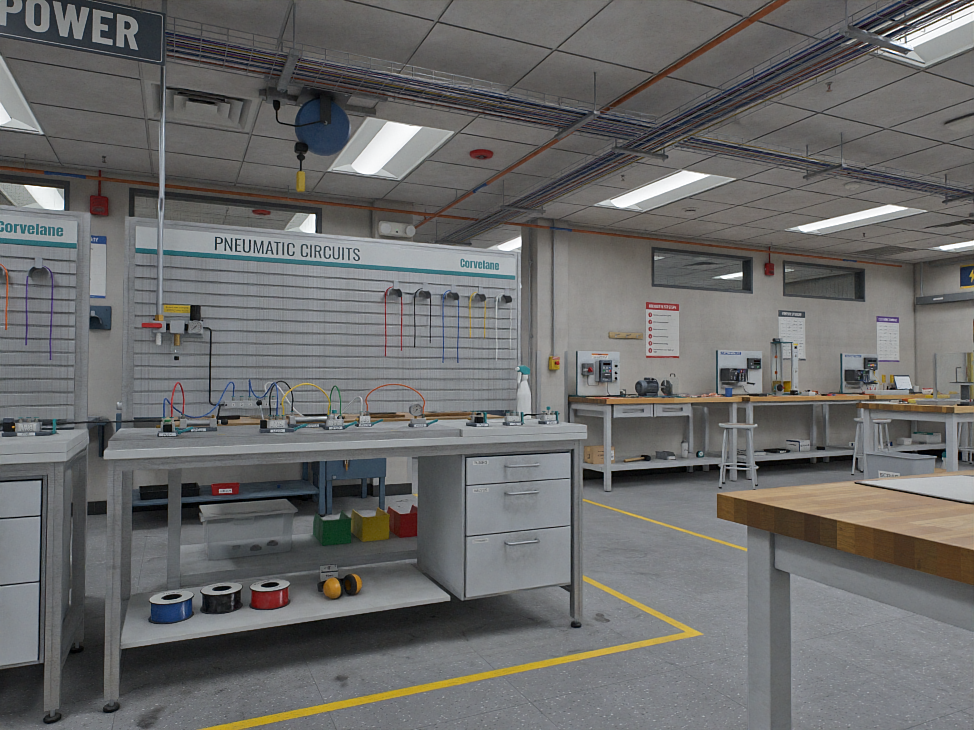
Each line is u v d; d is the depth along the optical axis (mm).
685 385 7554
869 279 8891
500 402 3313
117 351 5211
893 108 3938
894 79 3555
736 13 2926
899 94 3743
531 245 6776
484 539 2674
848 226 7125
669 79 3562
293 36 2841
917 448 8233
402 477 6030
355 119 4131
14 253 2489
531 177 5325
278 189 5689
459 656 2552
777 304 8178
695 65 3402
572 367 6937
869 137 4414
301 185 3666
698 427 7620
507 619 2942
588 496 5968
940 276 8958
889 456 4871
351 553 3197
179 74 3522
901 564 888
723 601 3187
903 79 3554
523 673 2408
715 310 7762
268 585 2583
